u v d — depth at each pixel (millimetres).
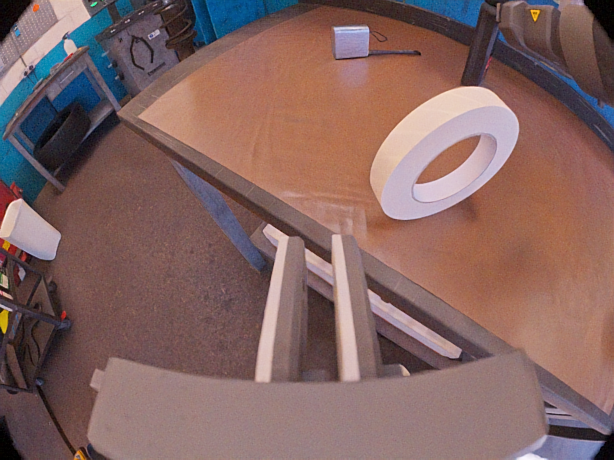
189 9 1438
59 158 1413
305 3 534
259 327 1065
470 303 189
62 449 658
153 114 342
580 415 114
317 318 1064
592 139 267
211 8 533
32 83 1038
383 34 401
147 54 1523
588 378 125
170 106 343
